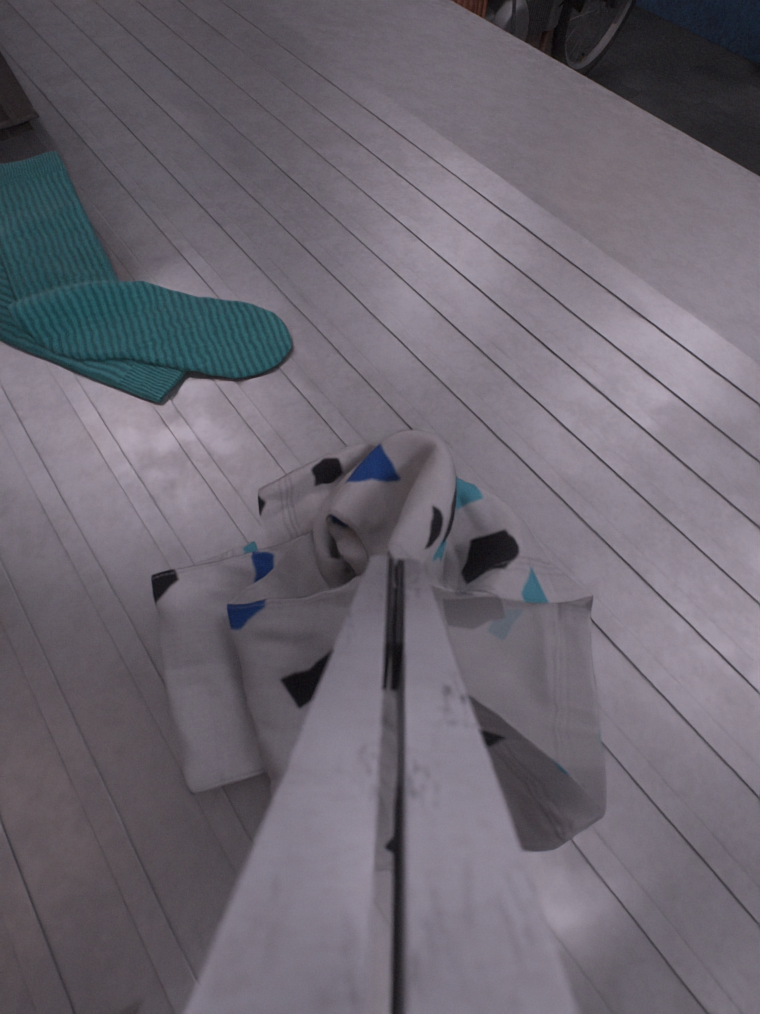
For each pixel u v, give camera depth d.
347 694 0.085
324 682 0.087
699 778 0.213
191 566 0.241
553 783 0.166
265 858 0.061
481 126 0.455
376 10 0.593
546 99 0.526
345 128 0.427
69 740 0.209
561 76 0.577
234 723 0.210
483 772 0.074
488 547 0.208
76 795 0.202
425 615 0.106
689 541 0.263
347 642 0.097
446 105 0.468
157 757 0.209
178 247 0.351
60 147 0.402
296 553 0.236
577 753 0.210
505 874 0.062
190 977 0.177
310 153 0.410
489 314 0.334
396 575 0.122
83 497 0.262
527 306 0.338
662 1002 0.179
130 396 0.292
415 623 0.103
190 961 0.180
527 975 0.053
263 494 0.256
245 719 0.211
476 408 0.296
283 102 0.444
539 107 0.509
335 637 0.217
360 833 0.065
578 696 0.222
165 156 0.399
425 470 0.196
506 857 0.064
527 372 0.312
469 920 0.057
